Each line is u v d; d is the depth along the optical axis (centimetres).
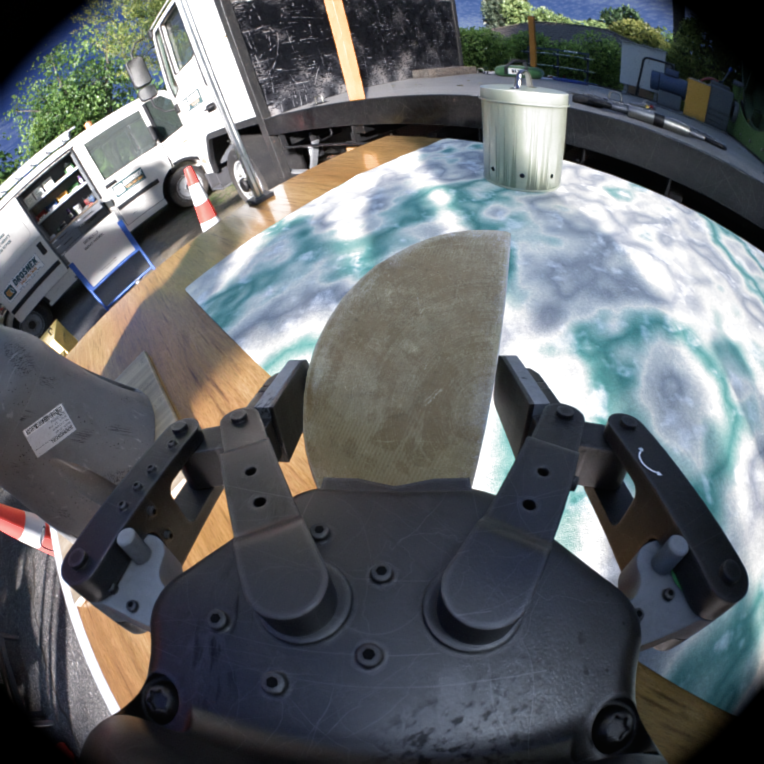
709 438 20.3
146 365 40.5
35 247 218.7
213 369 38.2
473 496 5.7
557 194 48.9
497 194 50.7
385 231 48.4
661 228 39.5
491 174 53.0
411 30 153.4
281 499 5.2
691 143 45.2
